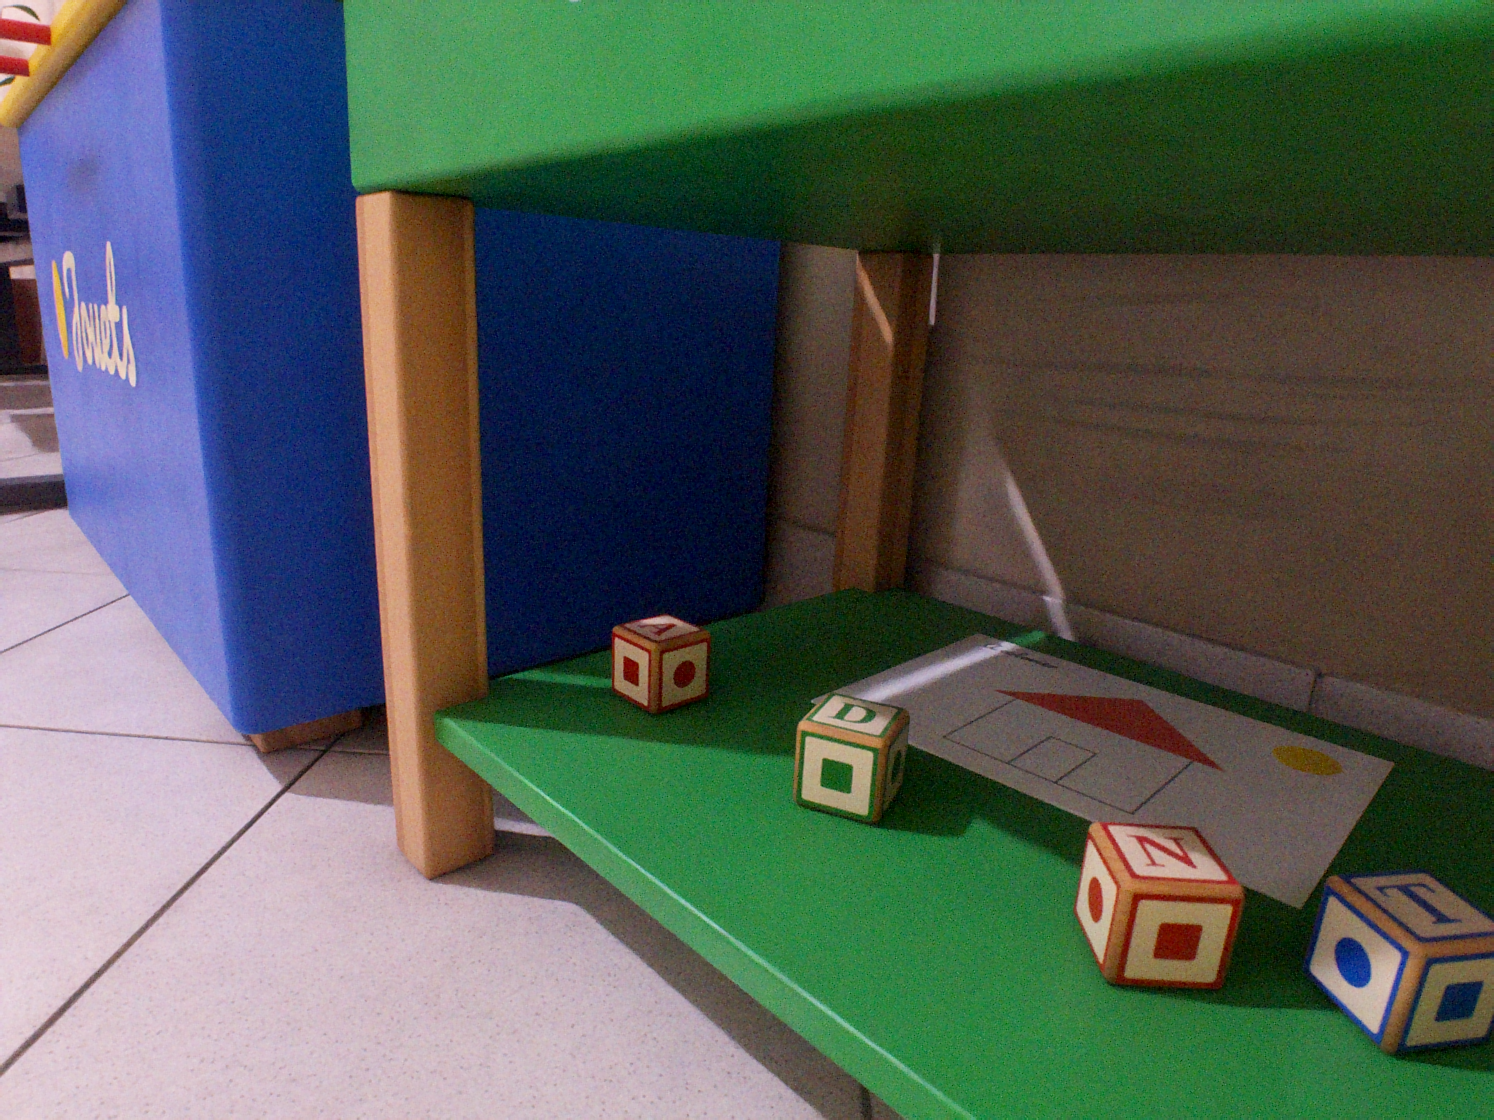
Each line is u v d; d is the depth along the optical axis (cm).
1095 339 52.4
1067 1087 21.7
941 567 61.8
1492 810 35.4
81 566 85.6
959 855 31.2
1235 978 25.6
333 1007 34.2
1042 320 54.6
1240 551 48.3
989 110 16.8
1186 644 50.2
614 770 35.9
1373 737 41.7
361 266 36.7
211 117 40.3
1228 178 22.6
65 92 58.9
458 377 37.4
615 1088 31.4
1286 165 20.3
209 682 51.0
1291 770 38.0
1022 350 55.9
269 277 43.6
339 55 43.3
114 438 62.7
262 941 37.5
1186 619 51.0
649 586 64.5
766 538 73.9
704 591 68.3
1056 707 43.3
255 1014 33.6
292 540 47.2
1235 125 16.7
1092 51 14.1
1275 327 45.4
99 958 35.9
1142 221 32.9
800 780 33.5
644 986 36.3
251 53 40.8
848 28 17.4
